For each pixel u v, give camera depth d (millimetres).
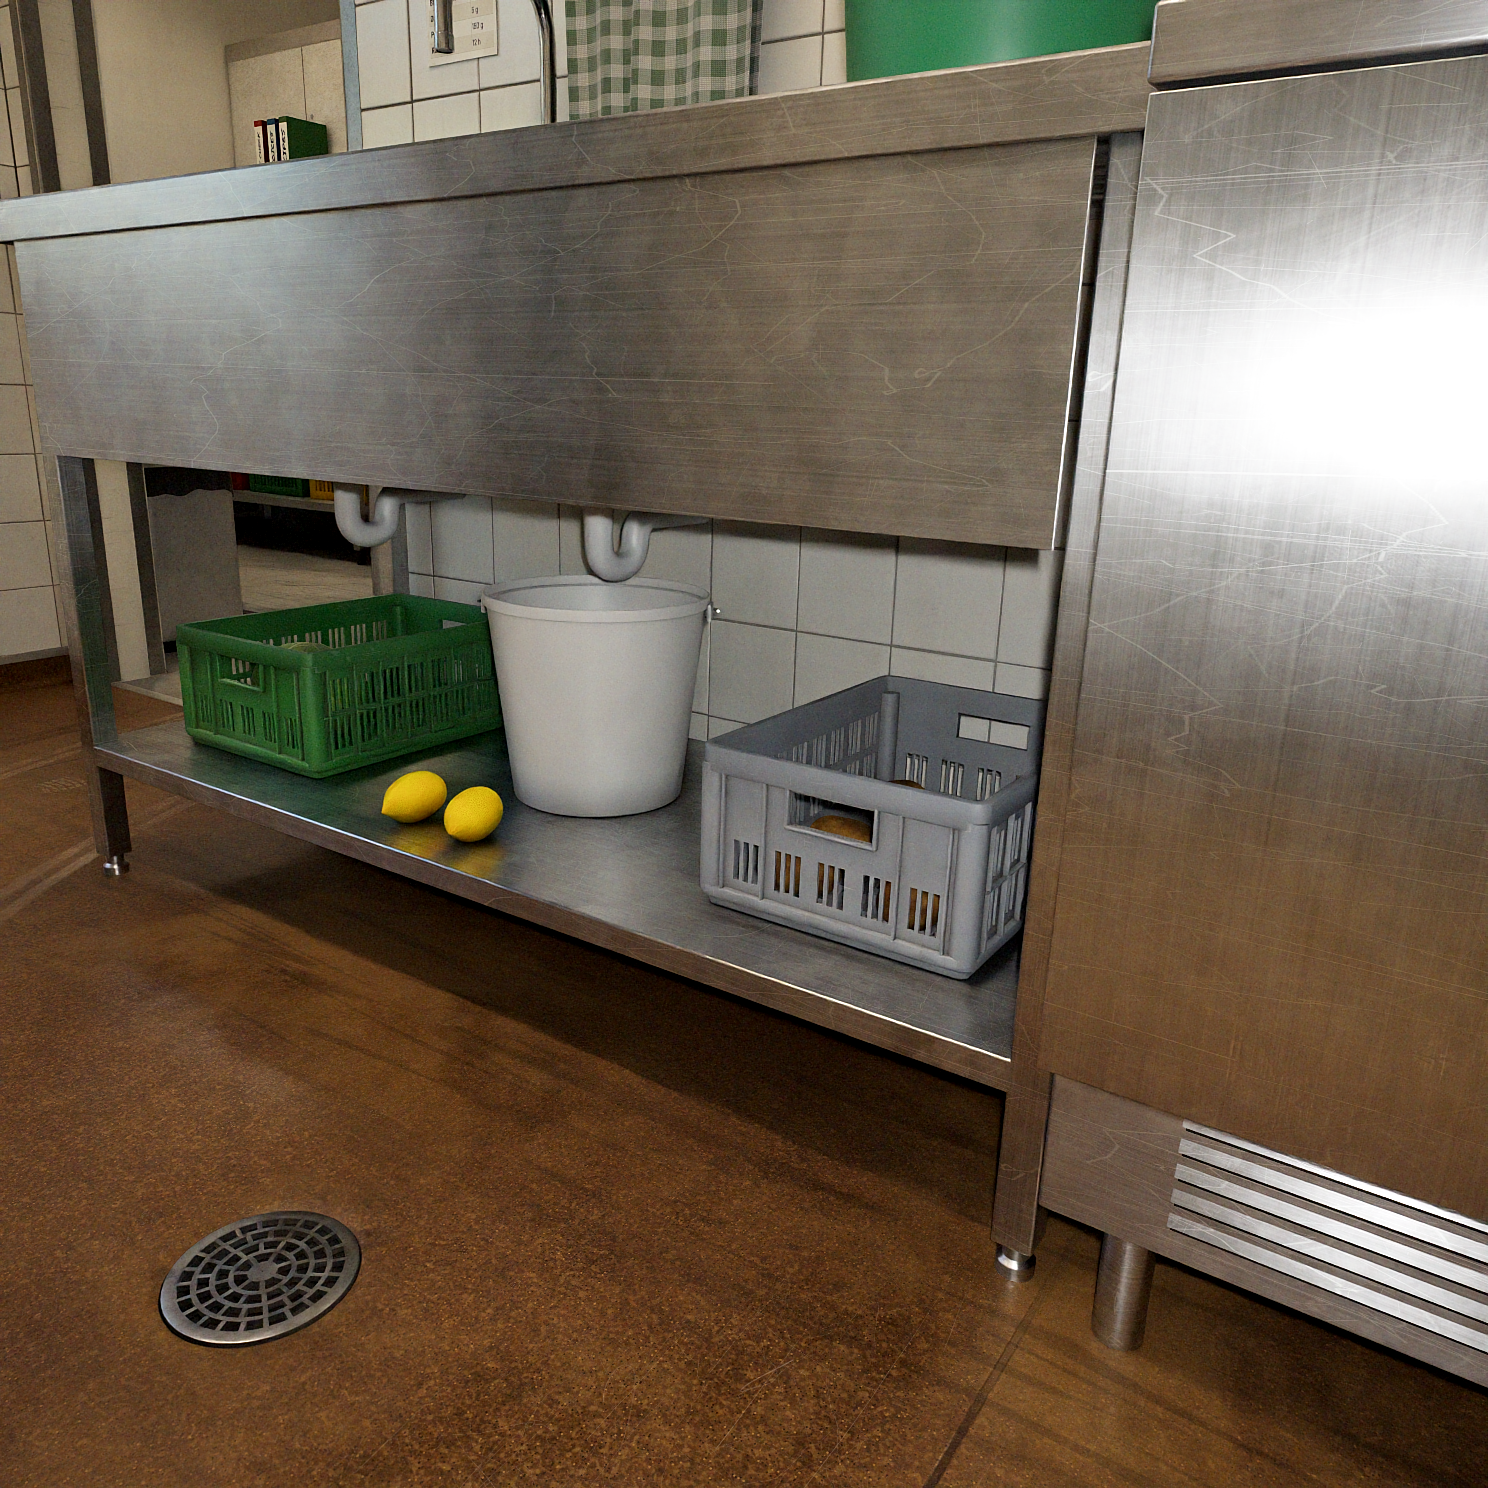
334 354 1151
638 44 1492
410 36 1805
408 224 1057
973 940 1016
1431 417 580
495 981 1424
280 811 1407
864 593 1571
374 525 1687
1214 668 664
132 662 2812
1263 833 669
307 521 5762
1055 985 764
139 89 5087
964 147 759
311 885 1683
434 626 1891
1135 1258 867
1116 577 684
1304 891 663
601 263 946
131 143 5100
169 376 1313
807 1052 1289
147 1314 899
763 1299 931
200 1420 807
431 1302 918
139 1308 904
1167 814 698
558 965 1469
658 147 886
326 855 1793
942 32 913
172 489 3037
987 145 751
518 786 1451
